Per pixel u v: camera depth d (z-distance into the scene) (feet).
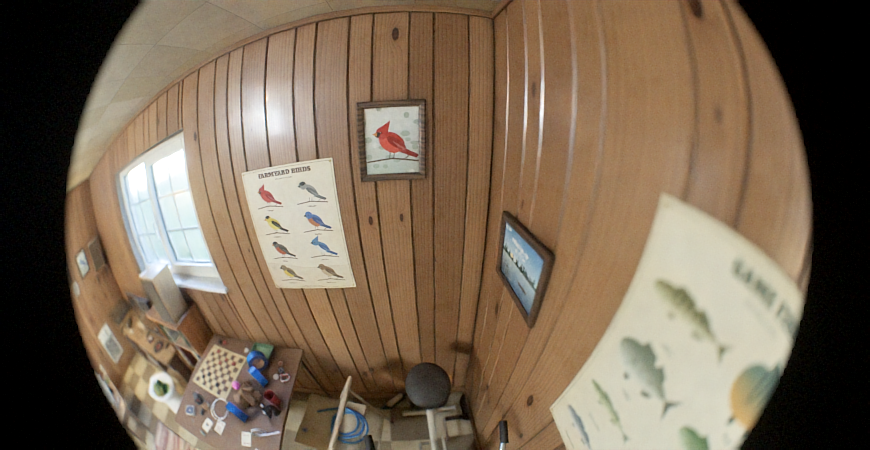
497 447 2.633
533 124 1.850
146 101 1.240
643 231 0.864
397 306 3.720
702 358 0.389
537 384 1.827
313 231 2.988
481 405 3.732
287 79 2.124
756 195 0.217
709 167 0.445
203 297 3.165
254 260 3.032
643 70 0.652
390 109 2.494
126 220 2.038
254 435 1.820
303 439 2.613
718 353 0.310
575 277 1.443
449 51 2.304
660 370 0.610
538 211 1.935
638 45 0.609
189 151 2.096
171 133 1.842
